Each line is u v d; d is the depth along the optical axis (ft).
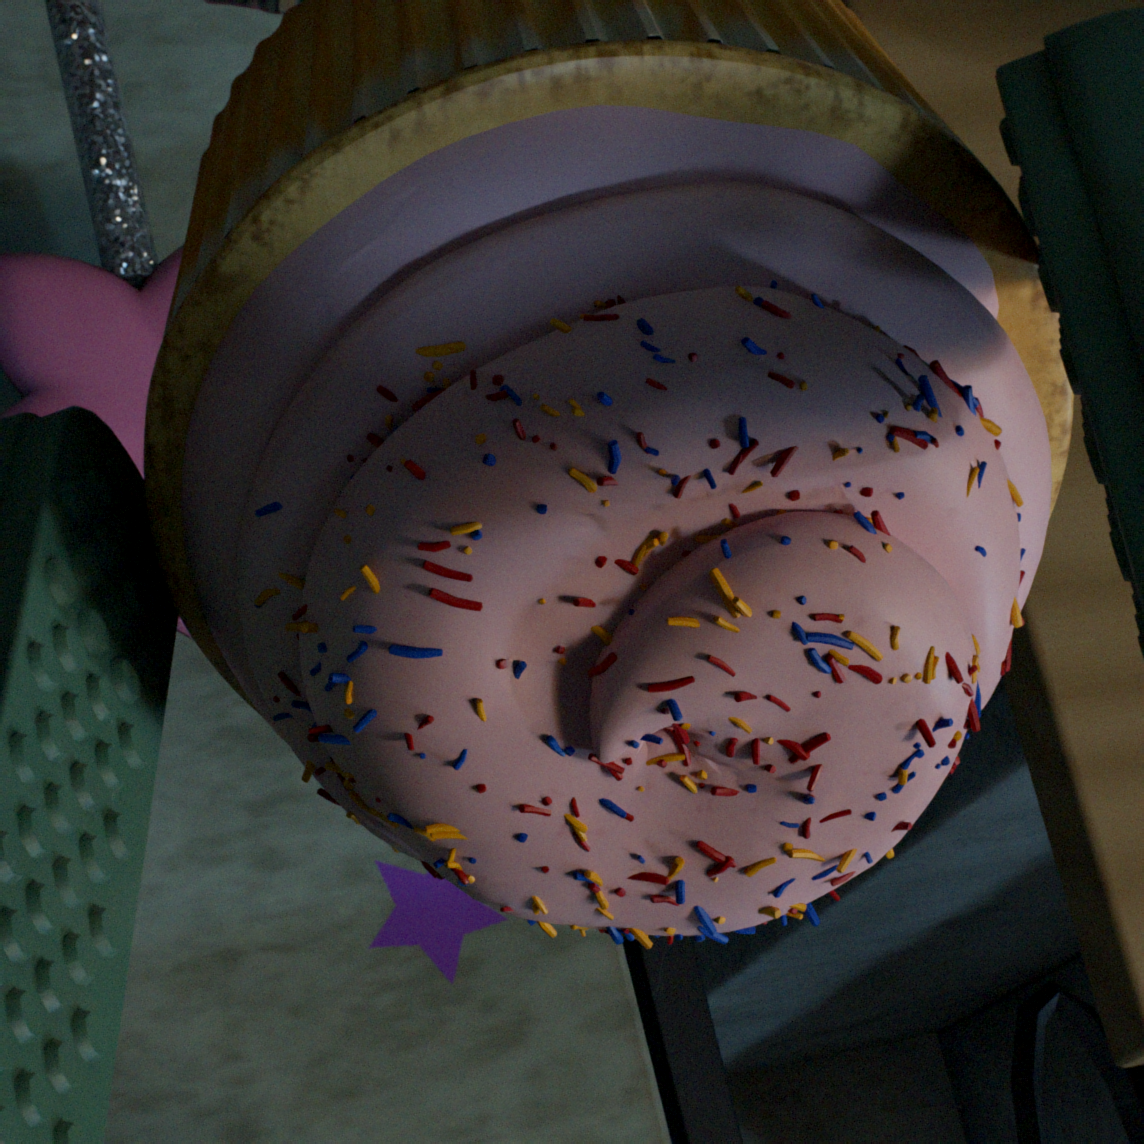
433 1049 1.562
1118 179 0.540
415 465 0.563
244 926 1.555
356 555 0.573
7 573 0.589
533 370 0.560
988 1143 5.107
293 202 0.584
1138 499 0.470
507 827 0.600
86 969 0.547
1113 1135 4.666
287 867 1.572
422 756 0.588
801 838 0.607
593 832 0.604
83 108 1.556
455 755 0.587
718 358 0.559
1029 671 1.817
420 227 0.579
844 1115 5.149
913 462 0.577
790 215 0.579
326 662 0.586
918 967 4.383
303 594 0.589
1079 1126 4.772
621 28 0.596
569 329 0.562
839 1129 5.138
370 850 1.587
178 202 1.678
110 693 0.600
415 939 1.577
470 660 0.577
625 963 1.608
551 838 0.603
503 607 0.573
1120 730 1.803
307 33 0.653
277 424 0.595
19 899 0.534
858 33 0.658
